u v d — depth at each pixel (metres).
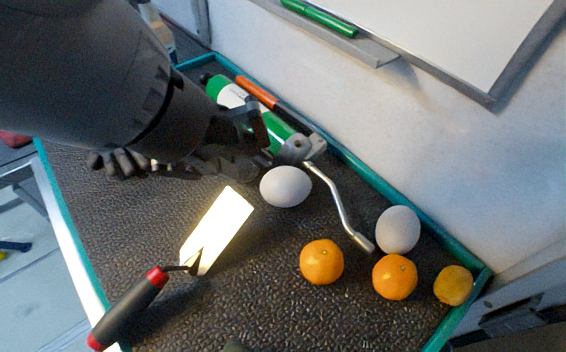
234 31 0.632
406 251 0.397
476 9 0.265
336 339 0.355
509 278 0.348
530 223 0.332
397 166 0.466
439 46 0.311
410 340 0.356
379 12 0.346
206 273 0.399
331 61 0.463
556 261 0.283
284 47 0.533
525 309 0.329
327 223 0.458
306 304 0.381
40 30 0.108
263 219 0.457
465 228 0.415
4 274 1.300
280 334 0.356
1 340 1.138
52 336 1.156
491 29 0.264
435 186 0.424
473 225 0.401
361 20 0.372
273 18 0.514
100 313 0.388
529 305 0.330
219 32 0.683
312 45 0.477
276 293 0.388
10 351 1.116
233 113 0.263
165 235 0.429
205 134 0.266
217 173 0.337
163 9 0.825
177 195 0.474
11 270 1.313
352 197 0.491
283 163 0.499
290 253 0.425
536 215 0.322
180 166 0.319
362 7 0.360
